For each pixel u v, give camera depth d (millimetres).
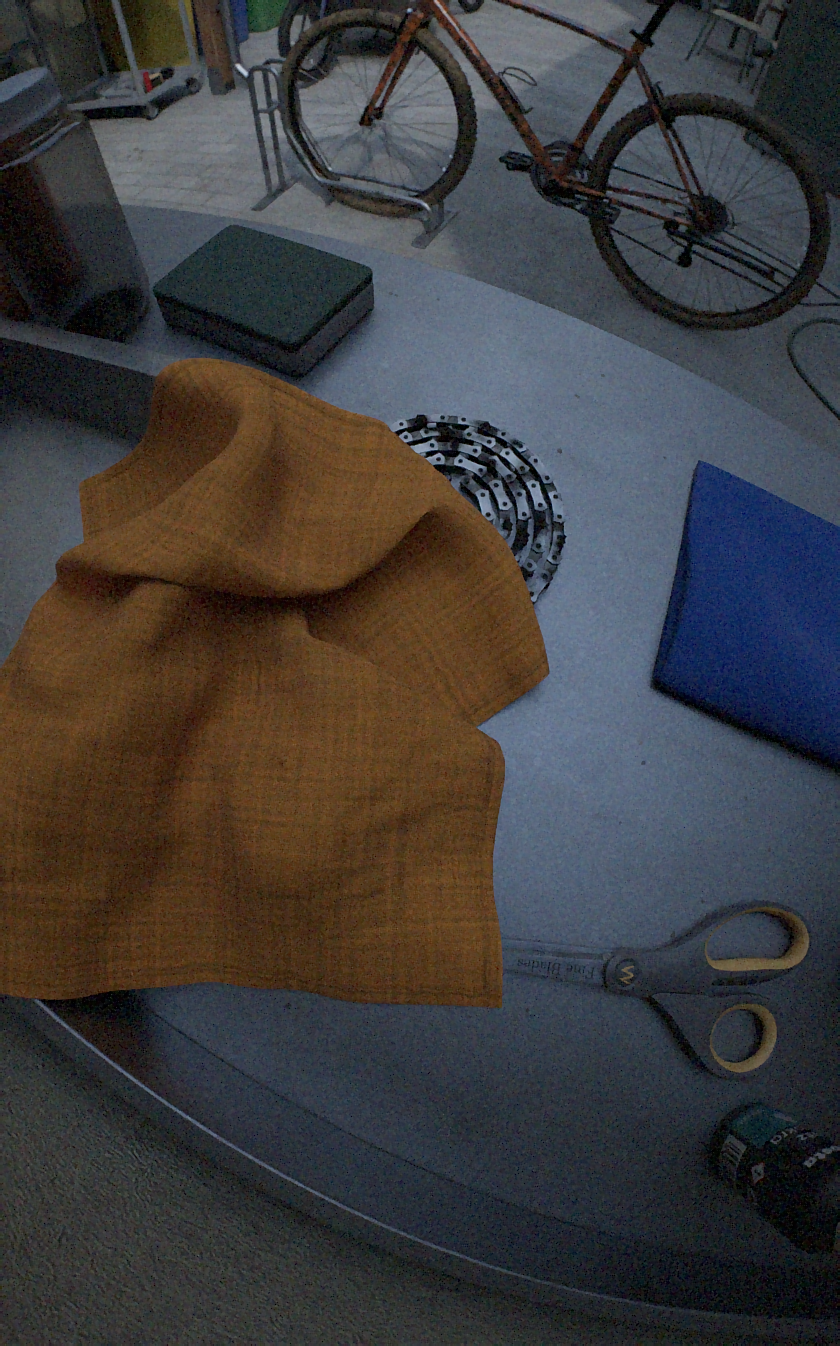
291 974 236
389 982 235
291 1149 183
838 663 261
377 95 1210
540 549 293
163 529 225
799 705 251
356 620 283
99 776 201
